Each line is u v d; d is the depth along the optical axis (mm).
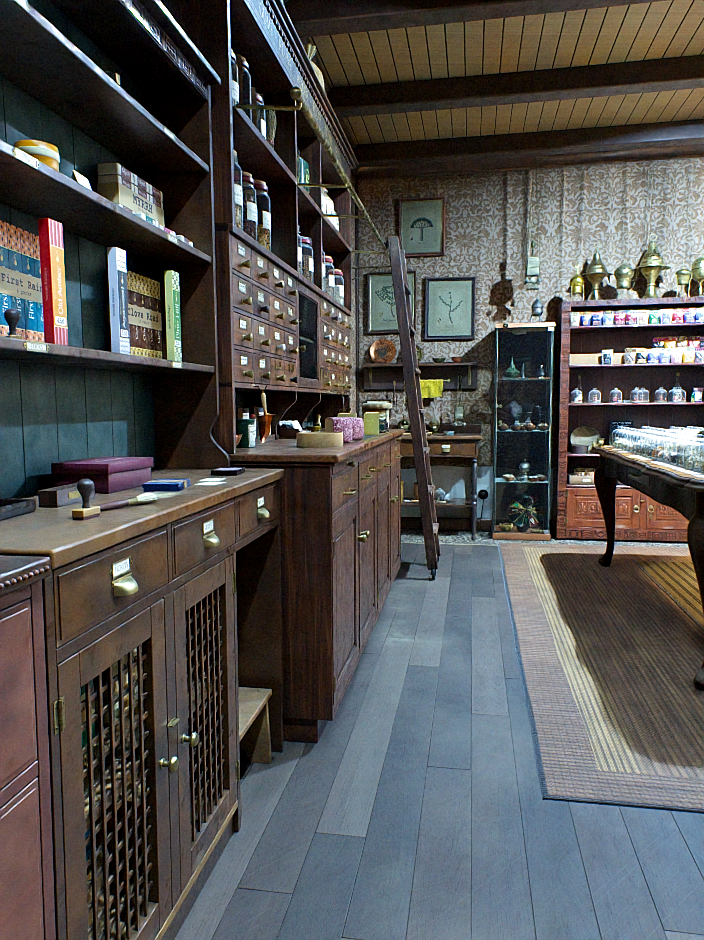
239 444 2462
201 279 2092
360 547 2740
